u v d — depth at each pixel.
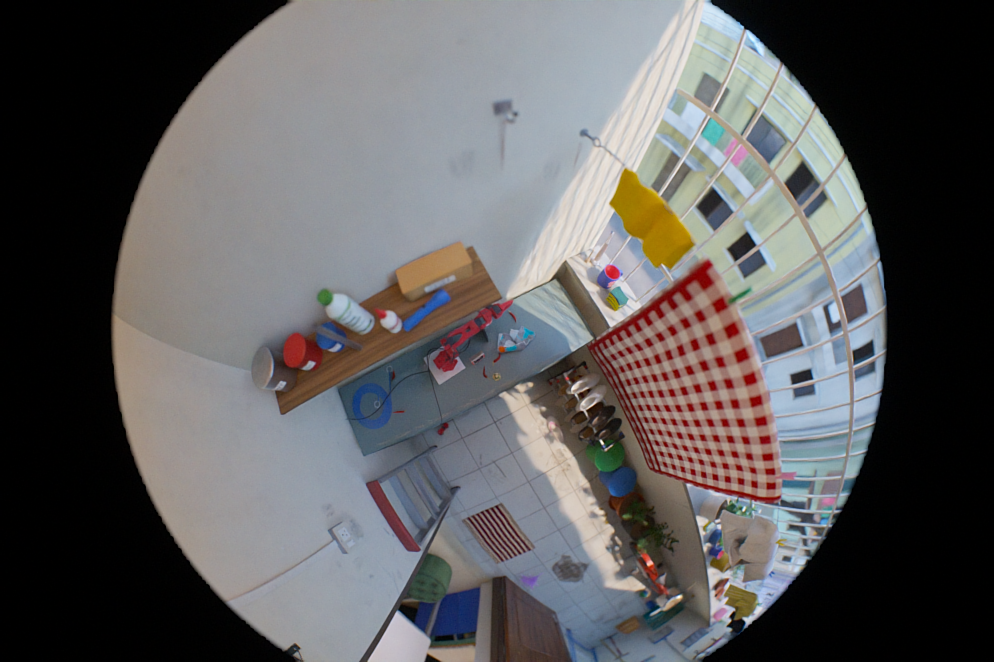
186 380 0.235
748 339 0.308
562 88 0.322
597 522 1.617
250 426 0.458
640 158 0.638
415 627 0.648
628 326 0.705
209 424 0.279
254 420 0.490
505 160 0.477
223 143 0.092
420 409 1.129
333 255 0.464
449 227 0.608
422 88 0.241
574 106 0.377
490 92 0.296
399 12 0.086
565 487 1.737
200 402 0.272
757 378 0.295
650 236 0.470
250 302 0.381
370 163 0.328
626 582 1.323
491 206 0.609
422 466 1.581
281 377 0.529
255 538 0.211
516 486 1.747
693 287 0.405
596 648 0.821
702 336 0.430
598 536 1.566
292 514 0.418
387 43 0.135
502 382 1.174
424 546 0.979
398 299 0.680
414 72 0.206
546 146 0.478
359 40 0.107
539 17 0.146
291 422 0.685
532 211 0.713
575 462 1.803
